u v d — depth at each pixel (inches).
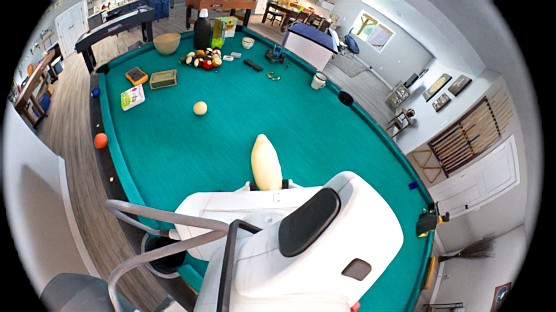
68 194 22.04
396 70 155.62
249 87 28.81
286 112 28.32
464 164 38.98
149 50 27.13
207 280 2.30
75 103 34.89
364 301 15.29
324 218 2.01
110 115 15.56
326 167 25.08
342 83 112.25
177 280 10.71
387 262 2.27
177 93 23.12
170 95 22.49
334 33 118.43
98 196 29.65
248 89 28.43
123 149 15.85
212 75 27.72
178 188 16.72
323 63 58.66
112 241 26.23
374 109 111.27
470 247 35.05
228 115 24.03
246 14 101.79
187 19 83.91
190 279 11.26
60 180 19.21
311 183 22.76
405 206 27.77
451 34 22.08
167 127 19.76
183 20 105.94
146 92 21.21
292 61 40.59
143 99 20.03
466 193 41.19
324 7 159.21
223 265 2.12
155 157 17.29
